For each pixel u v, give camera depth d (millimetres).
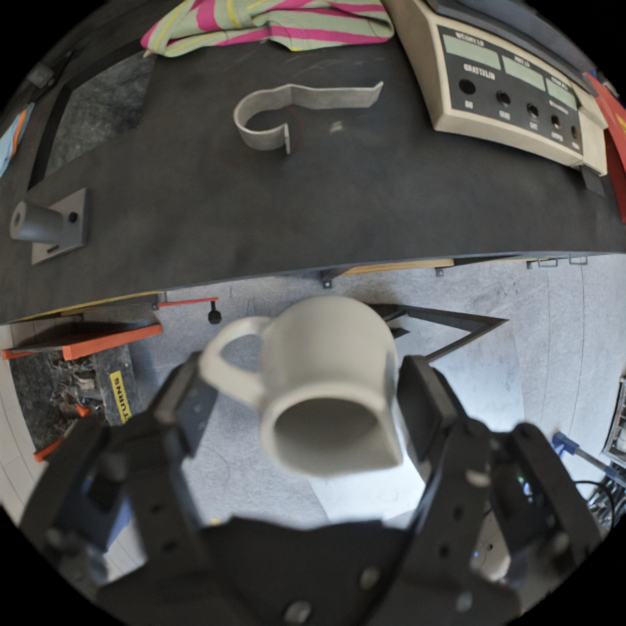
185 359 1148
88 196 232
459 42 154
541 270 1167
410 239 247
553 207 248
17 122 186
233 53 230
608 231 253
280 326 118
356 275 1147
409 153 242
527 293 1170
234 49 230
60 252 227
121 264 241
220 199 241
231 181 240
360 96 218
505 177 245
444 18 142
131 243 240
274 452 85
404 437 456
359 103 231
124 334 843
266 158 240
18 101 201
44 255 225
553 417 1218
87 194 230
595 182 218
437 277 1155
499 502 55
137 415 64
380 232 246
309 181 242
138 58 273
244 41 226
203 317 1141
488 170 245
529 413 1207
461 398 456
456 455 56
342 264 247
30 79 142
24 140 219
